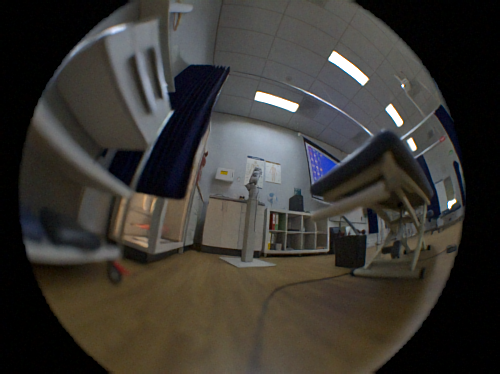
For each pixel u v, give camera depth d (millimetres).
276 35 1223
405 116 1407
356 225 3091
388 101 1472
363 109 2189
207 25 832
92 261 298
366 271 518
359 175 466
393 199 653
